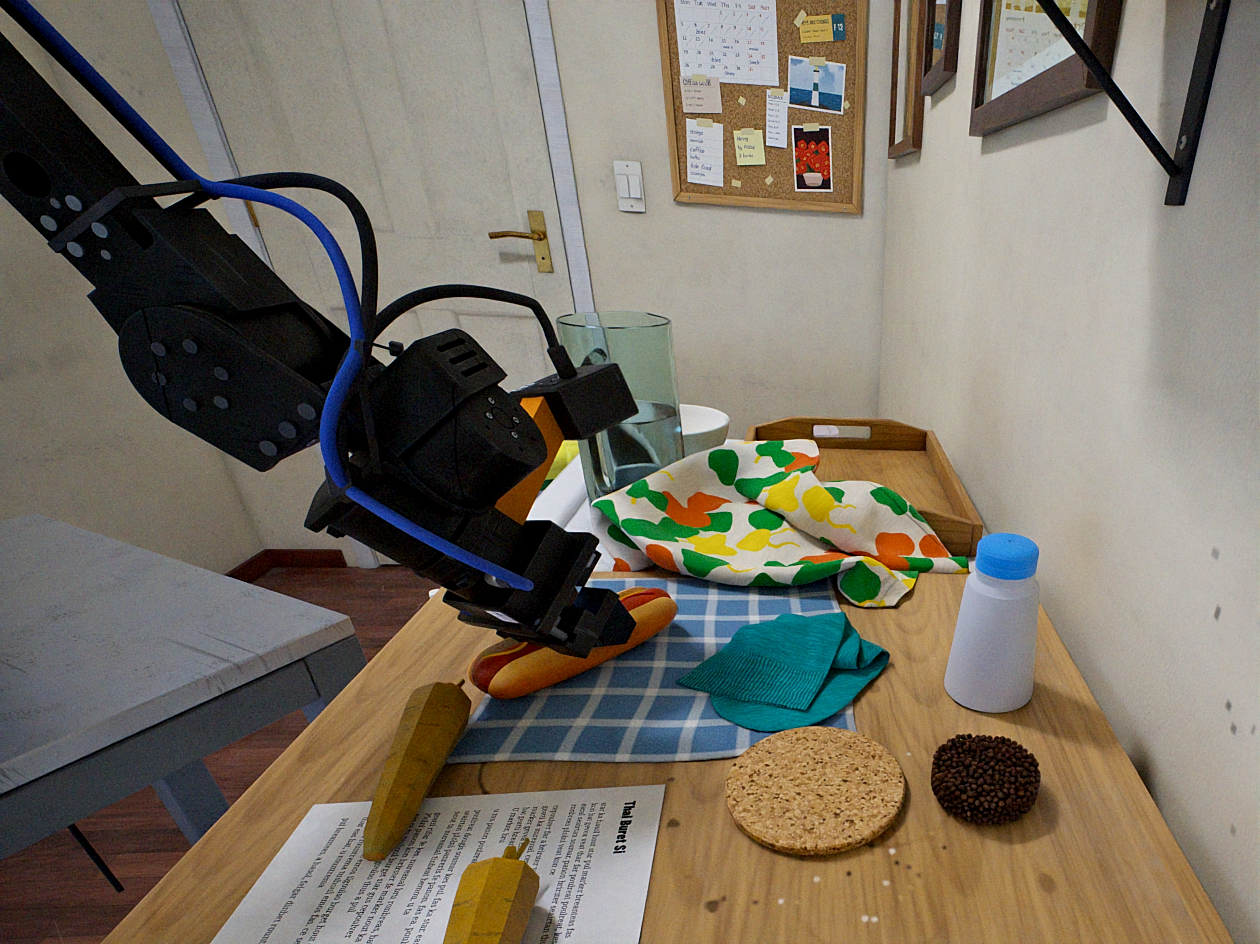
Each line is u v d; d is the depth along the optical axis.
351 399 0.356
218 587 0.553
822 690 0.485
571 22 1.799
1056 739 0.461
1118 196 0.508
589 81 1.863
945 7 1.100
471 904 0.296
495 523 0.421
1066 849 0.381
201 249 0.333
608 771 0.414
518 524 0.441
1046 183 0.663
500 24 1.791
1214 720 0.391
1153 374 0.458
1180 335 0.424
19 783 0.389
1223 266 0.379
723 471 0.724
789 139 1.960
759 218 2.058
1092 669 0.563
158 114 1.818
